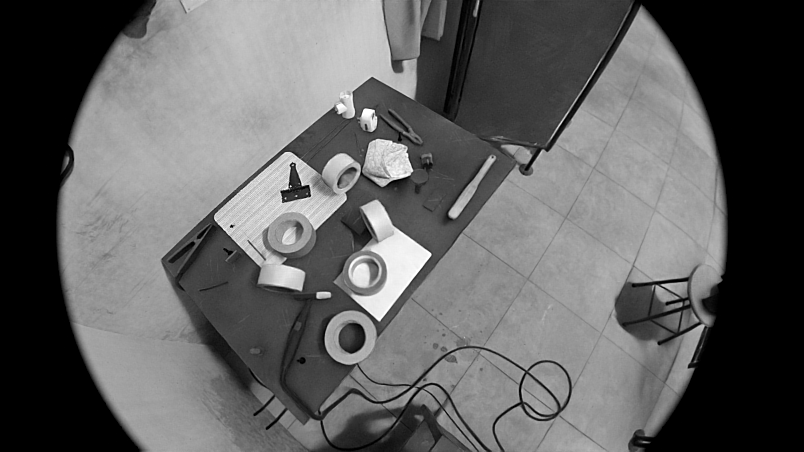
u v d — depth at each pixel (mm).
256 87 821
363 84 1119
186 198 852
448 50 1597
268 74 825
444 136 1008
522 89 1327
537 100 1365
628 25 916
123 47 478
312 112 1075
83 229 619
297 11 763
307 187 919
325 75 1009
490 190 918
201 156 811
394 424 1320
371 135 1014
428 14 1109
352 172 907
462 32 1466
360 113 1057
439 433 835
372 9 975
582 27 998
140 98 580
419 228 868
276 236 805
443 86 1845
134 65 525
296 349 721
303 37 837
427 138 1005
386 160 921
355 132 1020
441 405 1329
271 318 768
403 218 883
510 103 1416
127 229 737
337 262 829
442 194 909
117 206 677
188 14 551
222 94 748
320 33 875
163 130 673
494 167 954
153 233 820
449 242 849
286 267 713
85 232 628
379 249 842
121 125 578
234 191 930
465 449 1140
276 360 724
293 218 826
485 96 1409
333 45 949
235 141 879
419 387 1393
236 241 854
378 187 928
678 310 1169
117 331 886
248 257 838
